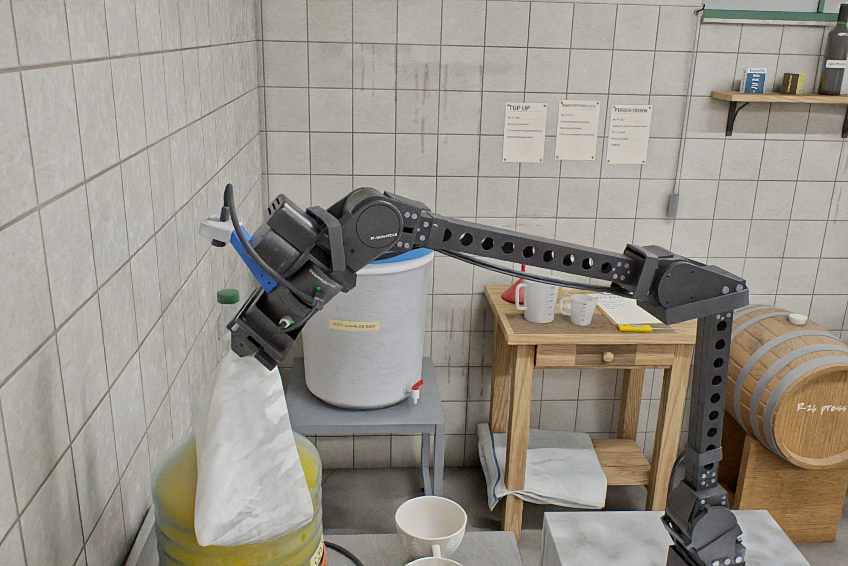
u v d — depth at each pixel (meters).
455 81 2.647
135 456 1.218
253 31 2.490
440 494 2.412
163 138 1.383
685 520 1.104
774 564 1.261
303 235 0.818
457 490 2.975
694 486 1.105
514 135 2.719
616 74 2.679
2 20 0.768
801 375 2.395
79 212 0.977
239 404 0.899
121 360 1.147
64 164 0.928
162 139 1.376
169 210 1.426
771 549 1.298
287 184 2.718
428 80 2.639
